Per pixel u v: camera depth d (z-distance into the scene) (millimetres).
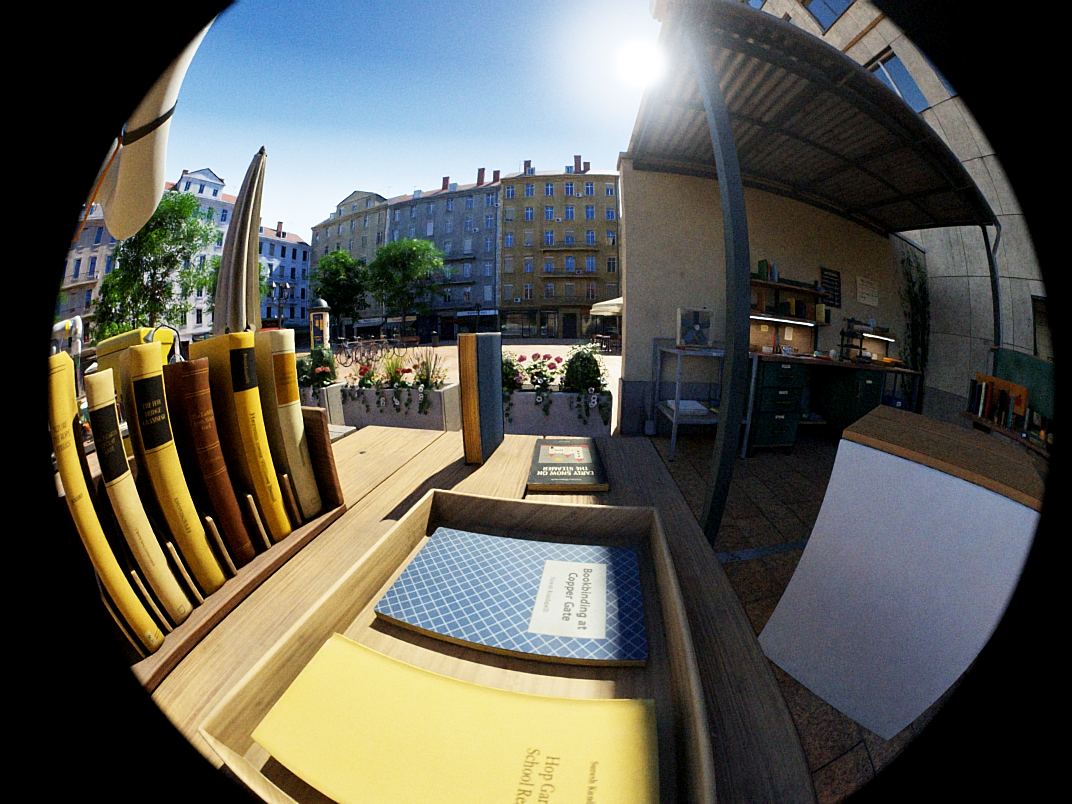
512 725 88
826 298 2470
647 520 283
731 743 73
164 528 103
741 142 1764
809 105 941
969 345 1356
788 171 1957
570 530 297
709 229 2517
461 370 457
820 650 432
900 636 215
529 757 70
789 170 1931
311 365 2997
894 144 690
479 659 153
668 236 2580
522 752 73
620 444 582
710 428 2872
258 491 205
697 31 641
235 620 112
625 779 55
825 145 1293
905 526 321
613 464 492
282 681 78
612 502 376
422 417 2648
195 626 71
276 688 70
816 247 2380
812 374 2663
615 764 64
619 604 194
